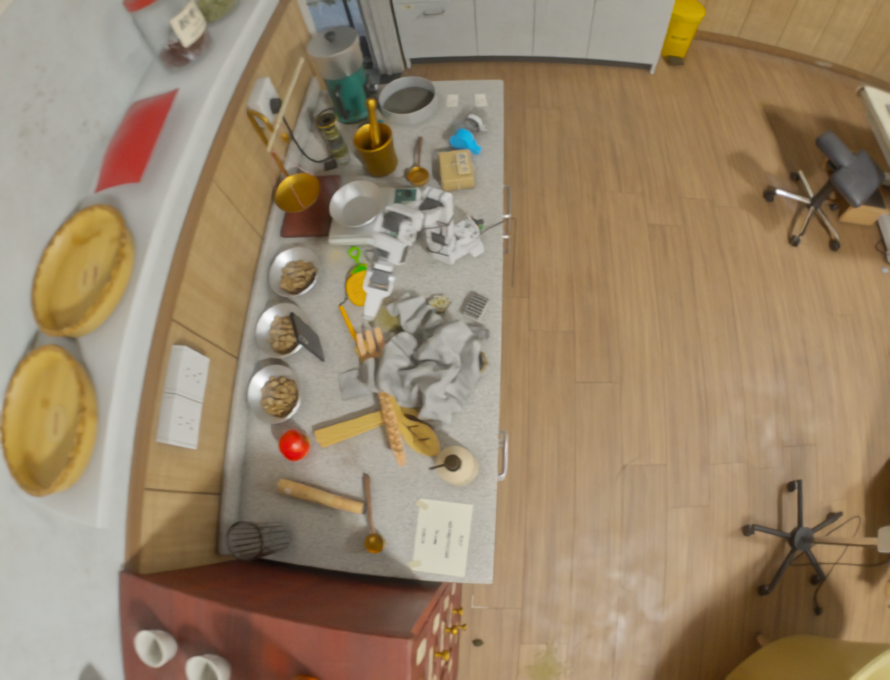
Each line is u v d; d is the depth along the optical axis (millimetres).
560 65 2416
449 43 2283
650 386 1808
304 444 927
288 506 936
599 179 2137
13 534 372
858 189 1521
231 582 711
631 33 2102
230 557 906
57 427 403
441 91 1282
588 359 1863
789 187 2074
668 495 1664
